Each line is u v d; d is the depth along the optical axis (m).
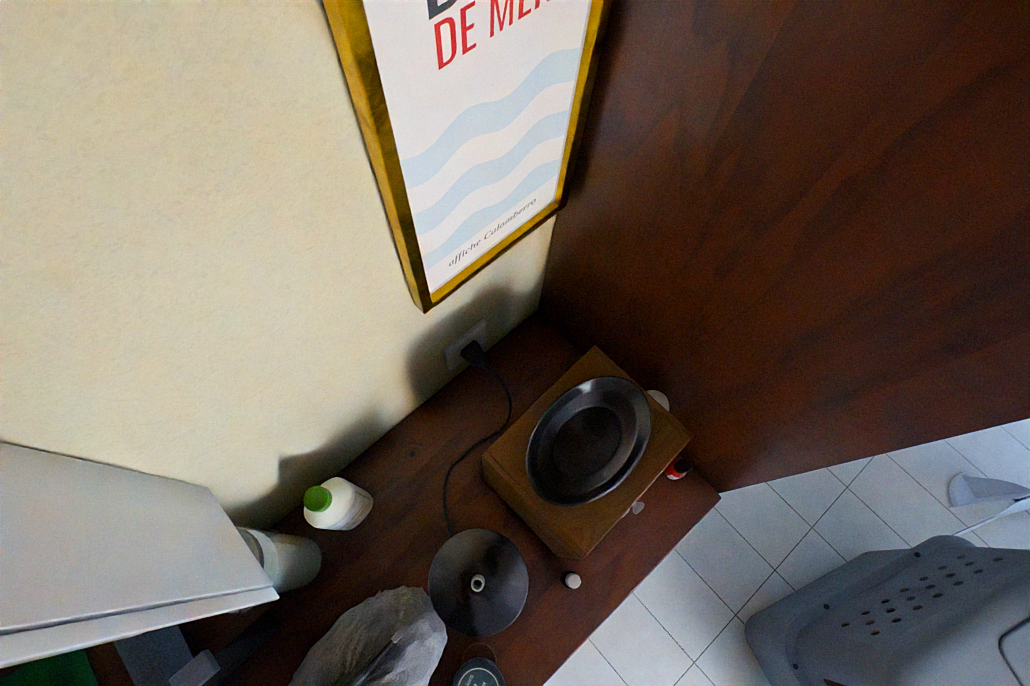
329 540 0.826
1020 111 0.264
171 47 0.238
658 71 0.421
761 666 1.547
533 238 0.710
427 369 0.805
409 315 0.620
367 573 0.810
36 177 0.239
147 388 0.396
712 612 1.631
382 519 0.838
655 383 0.784
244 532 0.591
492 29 0.350
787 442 0.612
